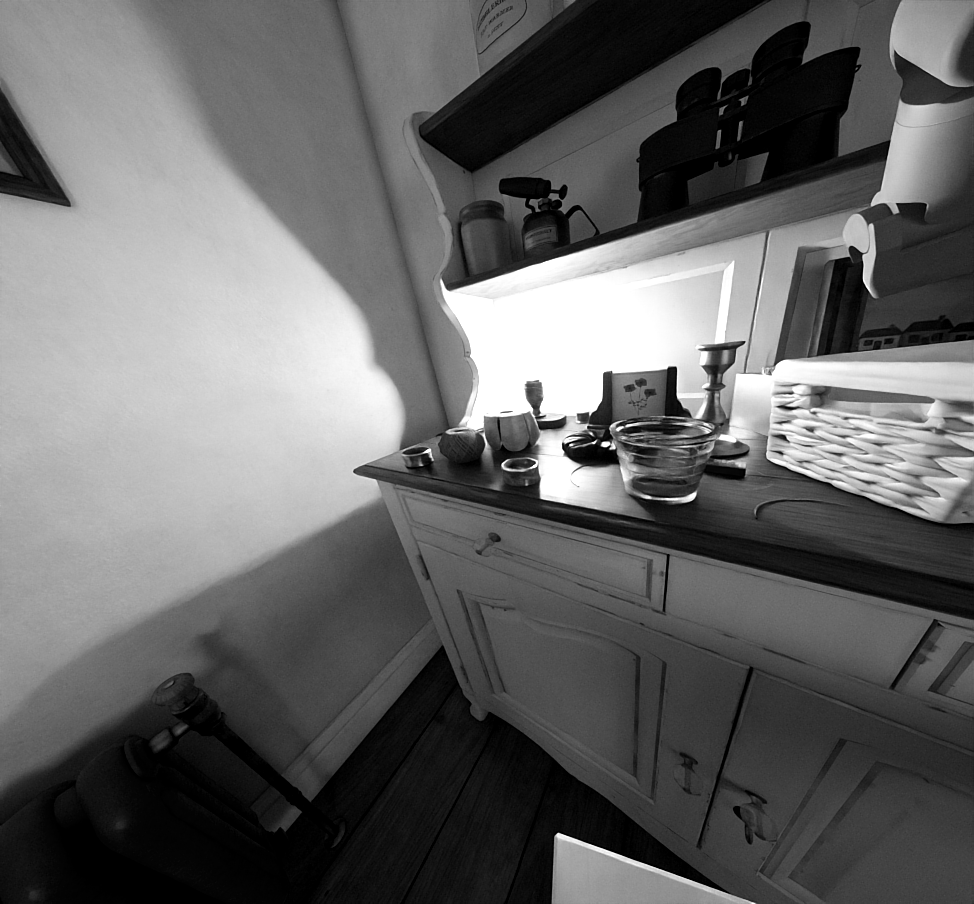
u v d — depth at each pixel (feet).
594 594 1.058
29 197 1.099
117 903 1.033
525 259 1.410
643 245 1.281
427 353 2.784
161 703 1.212
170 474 1.468
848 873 1.001
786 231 1.240
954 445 0.601
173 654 1.532
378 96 2.023
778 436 1.000
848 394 0.895
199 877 1.209
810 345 1.289
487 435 1.486
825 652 0.710
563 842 0.420
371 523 2.440
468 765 2.245
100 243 1.243
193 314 1.487
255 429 1.738
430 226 2.237
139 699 1.446
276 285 1.763
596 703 1.398
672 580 0.855
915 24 0.481
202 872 1.213
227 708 1.741
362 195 2.145
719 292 1.453
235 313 1.620
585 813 1.948
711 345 1.049
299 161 1.806
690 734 1.106
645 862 1.740
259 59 1.612
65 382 1.202
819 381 0.799
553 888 0.386
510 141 1.571
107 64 1.220
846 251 1.195
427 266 2.405
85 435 1.253
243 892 1.343
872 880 0.958
